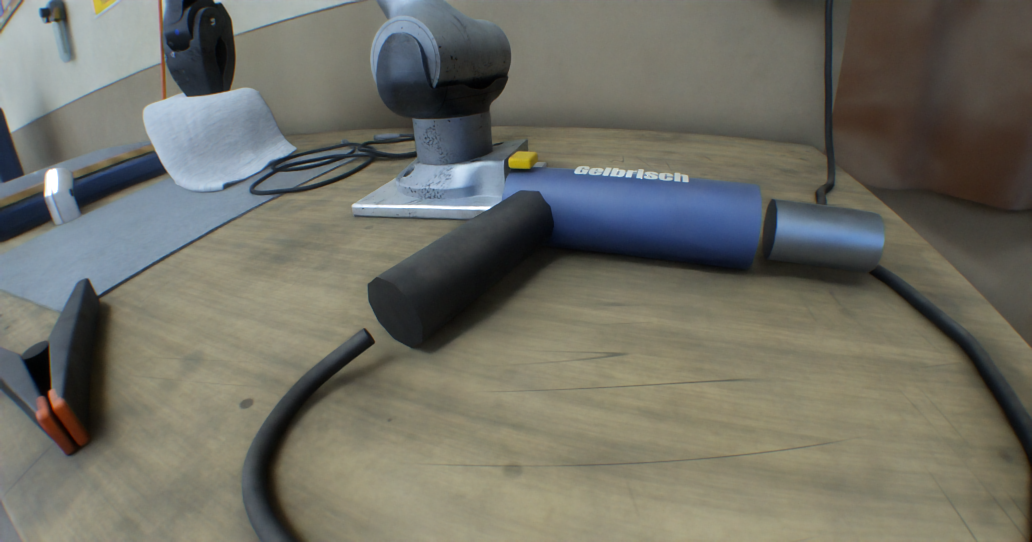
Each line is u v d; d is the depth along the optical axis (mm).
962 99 379
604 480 118
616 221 222
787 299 193
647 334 179
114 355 180
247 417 145
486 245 195
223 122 486
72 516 98
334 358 156
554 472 122
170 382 162
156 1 845
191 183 447
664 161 439
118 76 1039
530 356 172
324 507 113
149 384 160
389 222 318
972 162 397
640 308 197
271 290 234
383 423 143
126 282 257
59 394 121
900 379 135
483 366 168
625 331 182
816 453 114
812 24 459
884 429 116
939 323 156
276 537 95
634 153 475
